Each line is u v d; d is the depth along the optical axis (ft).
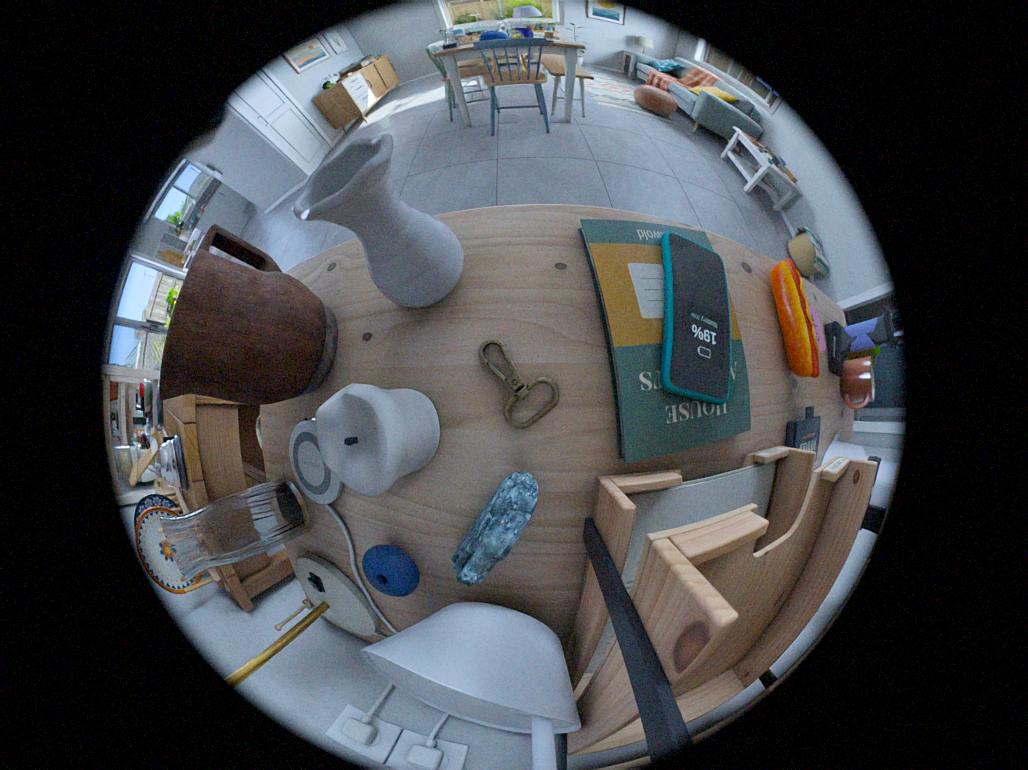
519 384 0.591
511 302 0.627
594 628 0.358
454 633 0.367
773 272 0.457
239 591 0.389
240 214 4.150
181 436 0.403
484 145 3.327
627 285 0.543
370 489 0.391
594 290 0.604
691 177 2.795
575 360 0.603
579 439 0.593
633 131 2.975
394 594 0.489
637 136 2.961
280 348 0.427
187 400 0.425
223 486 0.632
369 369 0.667
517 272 0.629
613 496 0.435
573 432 0.596
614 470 0.579
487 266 0.639
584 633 0.410
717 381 0.470
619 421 0.576
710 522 0.243
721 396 0.467
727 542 0.182
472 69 2.001
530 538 0.594
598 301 0.595
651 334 0.532
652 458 0.567
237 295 0.277
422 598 0.621
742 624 0.181
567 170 3.103
